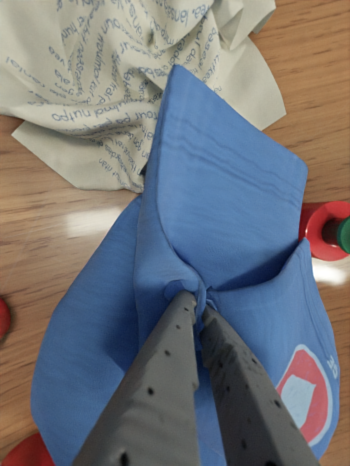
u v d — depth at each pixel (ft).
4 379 0.377
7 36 0.297
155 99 0.276
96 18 0.244
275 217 0.338
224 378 0.219
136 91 0.265
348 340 0.521
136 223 0.346
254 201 0.325
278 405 0.197
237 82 0.395
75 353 0.287
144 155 0.269
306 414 0.310
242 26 0.365
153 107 0.248
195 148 0.271
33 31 0.321
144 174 0.300
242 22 0.364
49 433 0.293
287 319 0.262
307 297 0.340
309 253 0.376
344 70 0.446
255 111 0.406
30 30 0.318
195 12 0.290
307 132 0.446
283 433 0.176
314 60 0.432
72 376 0.282
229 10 0.333
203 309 0.262
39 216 0.359
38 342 0.380
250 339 0.255
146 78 0.257
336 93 0.449
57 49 0.338
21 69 0.294
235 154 0.310
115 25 0.237
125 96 0.290
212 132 0.283
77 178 0.354
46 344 0.314
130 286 0.312
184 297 0.253
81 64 0.292
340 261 0.497
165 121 0.221
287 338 0.261
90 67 0.290
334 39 0.435
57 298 0.379
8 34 0.298
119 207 0.384
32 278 0.367
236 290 0.262
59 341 0.303
